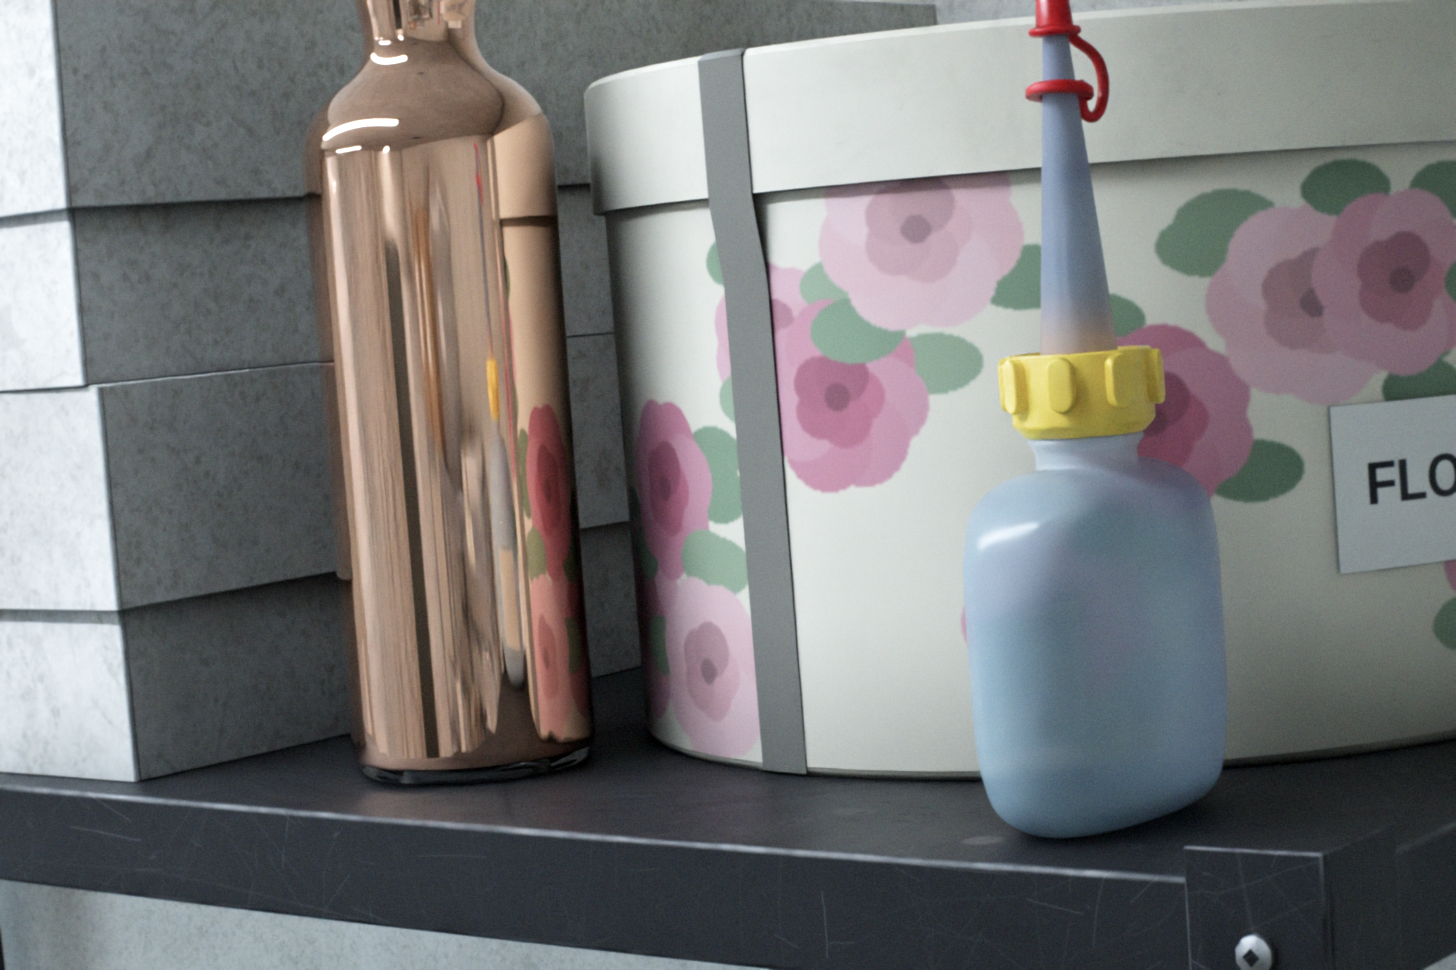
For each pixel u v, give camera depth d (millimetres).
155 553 949
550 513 901
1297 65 804
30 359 947
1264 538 813
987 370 819
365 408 890
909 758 840
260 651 989
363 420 891
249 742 983
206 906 1696
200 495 964
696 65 861
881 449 835
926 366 826
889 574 838
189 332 966
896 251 827
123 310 946
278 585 997
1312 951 660
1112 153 803
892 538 836
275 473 991
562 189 1105
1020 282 814
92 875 936
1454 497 828
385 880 851
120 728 946
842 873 747
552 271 906
